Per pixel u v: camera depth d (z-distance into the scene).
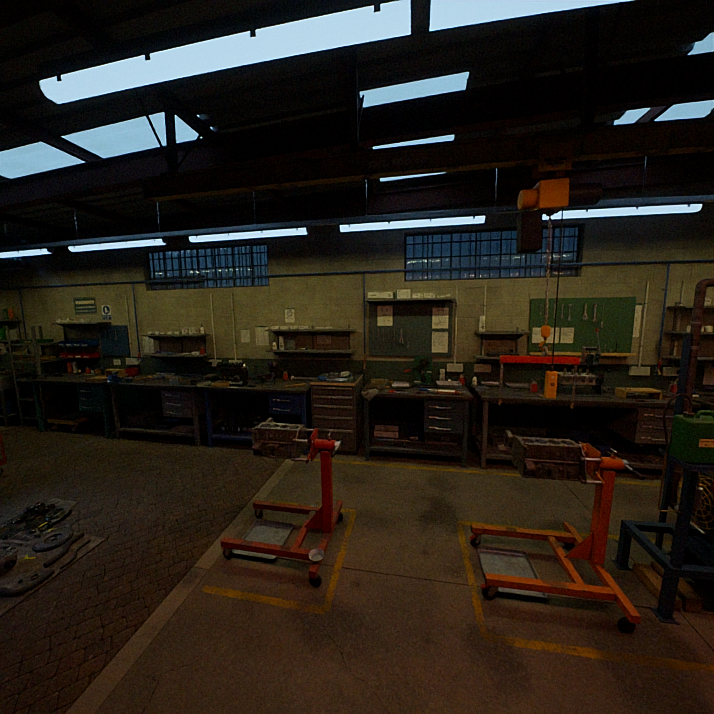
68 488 3.250
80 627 1.760
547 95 2.106
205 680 1.501
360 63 2.040
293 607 1.898
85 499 3.051
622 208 2.714
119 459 3.931
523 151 1.778
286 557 2.303
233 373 4.368
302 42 0.984
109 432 4.633
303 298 4.429
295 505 2.676
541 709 1.364
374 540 2.472
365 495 3.101
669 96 1.936
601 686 1.442
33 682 1.474
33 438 4.630
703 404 3.093
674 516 2.666
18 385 5.253
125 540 2.481
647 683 1.444
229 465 3.761
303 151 2.434
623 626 1.688
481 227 3.863
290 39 0.981
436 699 1.416
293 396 3.941
